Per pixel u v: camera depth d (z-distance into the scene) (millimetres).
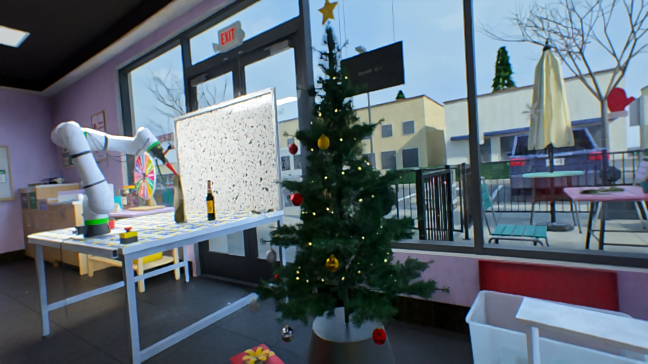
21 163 5790
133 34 3906
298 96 2786
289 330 1348
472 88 1951
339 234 1574
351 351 1598
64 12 3745
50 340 2446
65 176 6051
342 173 1597
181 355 2046
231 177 3018
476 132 1953
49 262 5185
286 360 1890
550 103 4333
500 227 2704
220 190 3127
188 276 3537
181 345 2172
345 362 1588
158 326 2497
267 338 2166
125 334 2414
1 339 2559
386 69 2223
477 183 1968
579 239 3891
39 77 5732
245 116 2854
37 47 4579
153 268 4266
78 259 4294
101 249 1658
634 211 4600
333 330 1732
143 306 2942
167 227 2194
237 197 2987
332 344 1630
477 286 1948
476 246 1995
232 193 3025
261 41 2956
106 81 4772
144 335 2368
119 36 4065
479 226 1977
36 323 2799
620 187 2352
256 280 3257
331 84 1691
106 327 2569
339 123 1743
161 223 2454
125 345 2246
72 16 3838
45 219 4899
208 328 2388
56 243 2057
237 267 3420
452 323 2041
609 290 1590
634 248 3407
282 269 1995
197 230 1949
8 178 5636
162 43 3936
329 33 1749
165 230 2057
